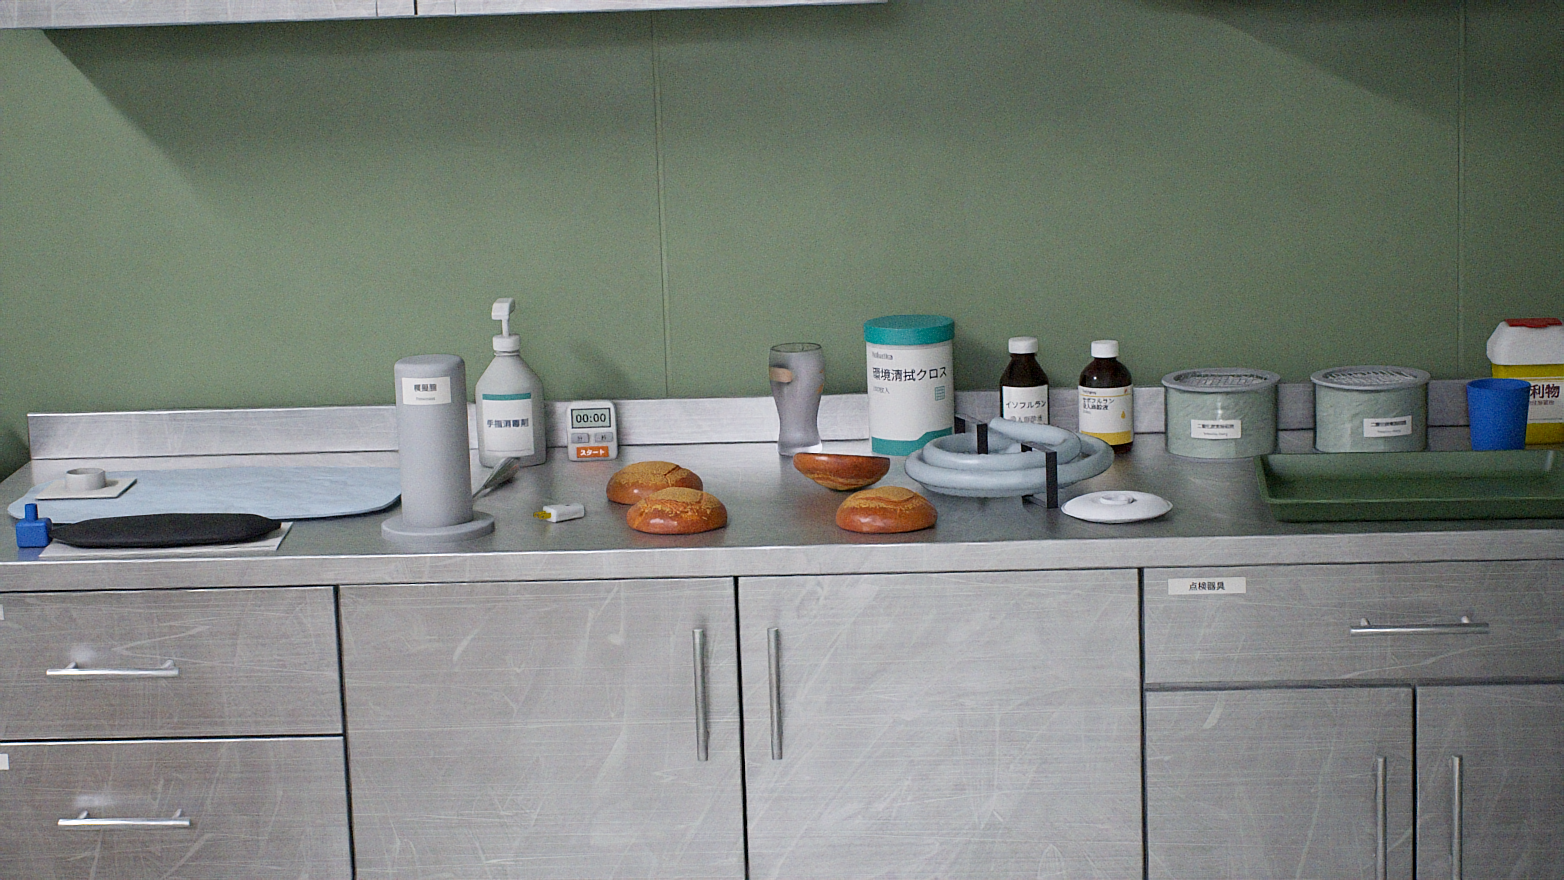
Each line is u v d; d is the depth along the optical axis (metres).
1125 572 3.836
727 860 3.927
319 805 3.942
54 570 3.885
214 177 4.405
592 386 4.430
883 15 4.317
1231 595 3.834
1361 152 4.317
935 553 3.824
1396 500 3.818
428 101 4.371
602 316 4.412
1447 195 4.321
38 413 4.459
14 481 4.333
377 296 4.423
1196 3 4.293
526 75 4.357
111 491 4.158
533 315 4.416
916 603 3.856
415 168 4.388
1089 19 4.304
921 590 3.853
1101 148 4.334
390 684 3.909
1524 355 4.186
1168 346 4.378
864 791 3.902
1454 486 3.996
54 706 3.937
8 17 4.073
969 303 4.382
